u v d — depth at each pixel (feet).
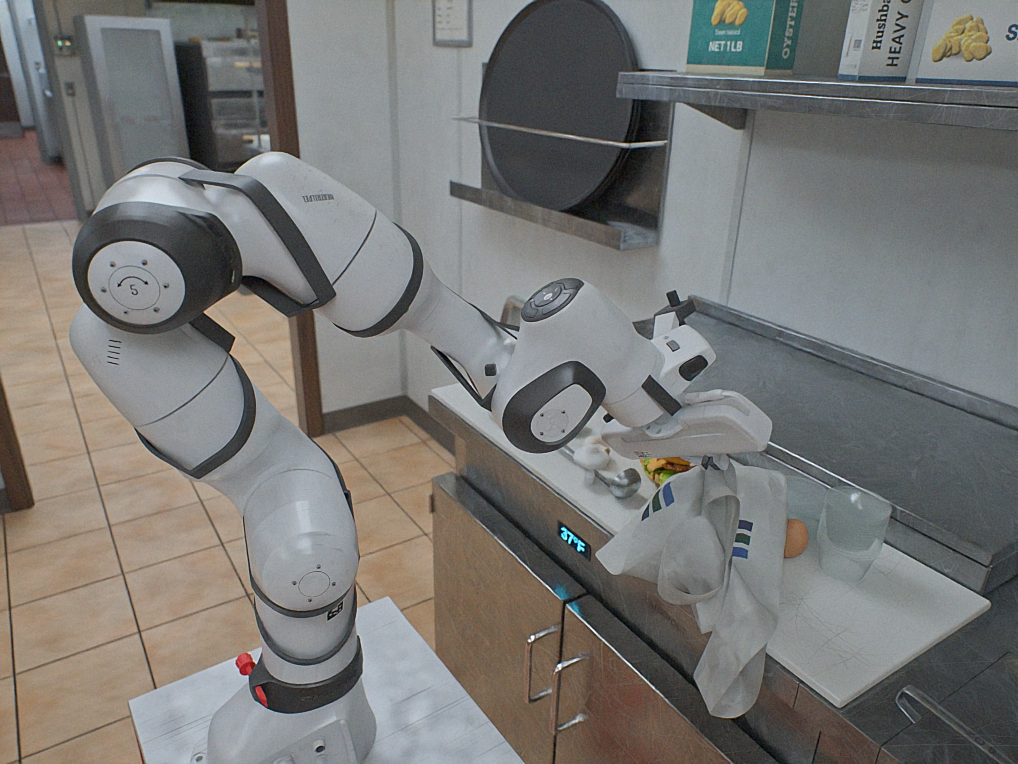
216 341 2.338
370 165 9.709
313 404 10.417
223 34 23.438
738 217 5.406
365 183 9.758
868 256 4.649
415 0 8.643
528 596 4.288
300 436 2.719
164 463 9.917
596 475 3.855
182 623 7.186
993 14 3.206
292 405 11.577
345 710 2.920
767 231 5.235
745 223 5.378
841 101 3.526
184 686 3.393
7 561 8.018
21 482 8.745
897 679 2.724
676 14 5.519
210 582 7.738
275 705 2.833
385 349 10.790
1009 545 3.100
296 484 2.569
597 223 6.086
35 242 20.660
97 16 19.174
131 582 7.718
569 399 2.482
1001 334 4.101
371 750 3.100
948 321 4.323
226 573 7.874
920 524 3.263
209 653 6.837
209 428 2.302
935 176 4.222
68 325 14.674
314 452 2.775
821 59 4.647
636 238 6.075
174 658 6.775
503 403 2.529
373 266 2.141
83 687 6.461
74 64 21.697
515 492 4.571
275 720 2.838
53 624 7.149
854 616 2.962
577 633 3.916
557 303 2.435
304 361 10.119
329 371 10.433
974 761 2.415
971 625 2.991
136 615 7.278
